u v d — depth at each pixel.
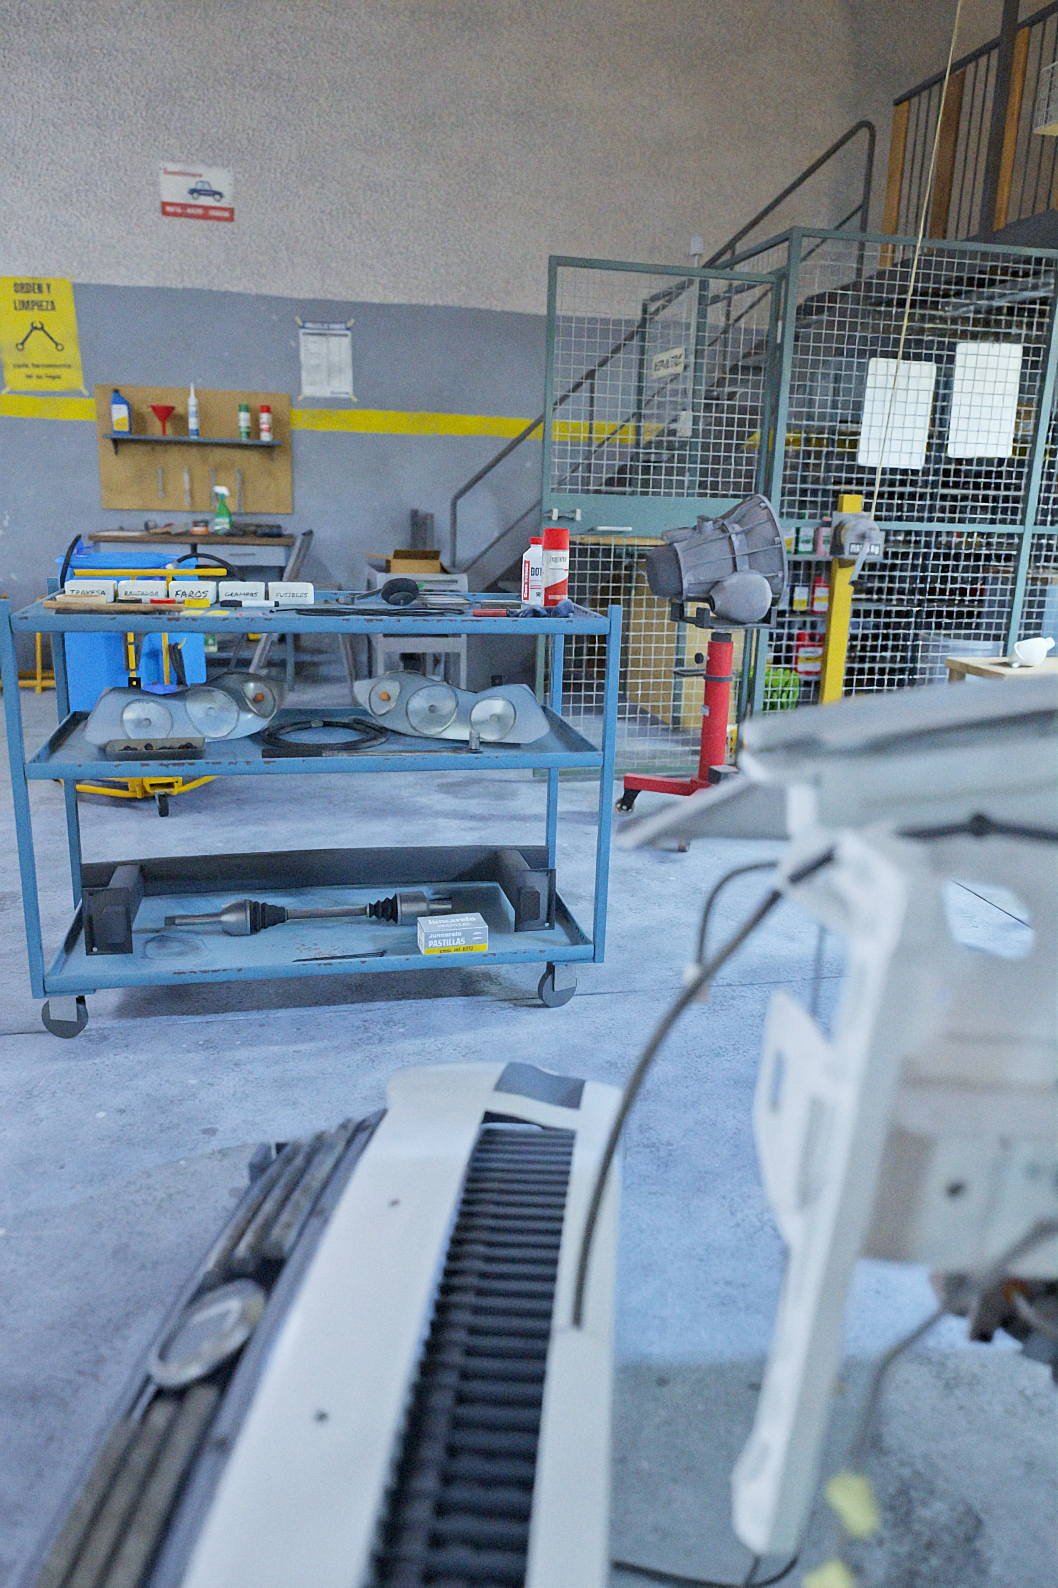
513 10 6.442
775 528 3.830
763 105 6.873
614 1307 1.205
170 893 2.883
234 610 2.574
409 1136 1.468
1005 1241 0.834
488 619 2.395
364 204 6.538
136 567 4.029
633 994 2.805
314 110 6.357
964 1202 0.821
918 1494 1.425
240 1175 2.028
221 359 6.590
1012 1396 1.586
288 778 4.705
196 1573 0.878
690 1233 1.911
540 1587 0.881
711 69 6.755
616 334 7.042
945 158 5.701
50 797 4.320
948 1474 1.456
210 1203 1.948
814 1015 1.069
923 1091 0.861
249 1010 2.654
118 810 4.184
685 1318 1.714
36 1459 1.433
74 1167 2.035
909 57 6.986
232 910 2.671
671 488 6.515
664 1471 1.446
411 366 6.829
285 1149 1.570
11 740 2.254
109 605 2.249
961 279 6.169
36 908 2.356
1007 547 7.539
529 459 7.129
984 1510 1.406
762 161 6.959
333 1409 1.001
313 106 6.350
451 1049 2.503
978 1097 0.862
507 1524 0.951
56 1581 0.927
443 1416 1.030
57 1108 2.221
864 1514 0.767
